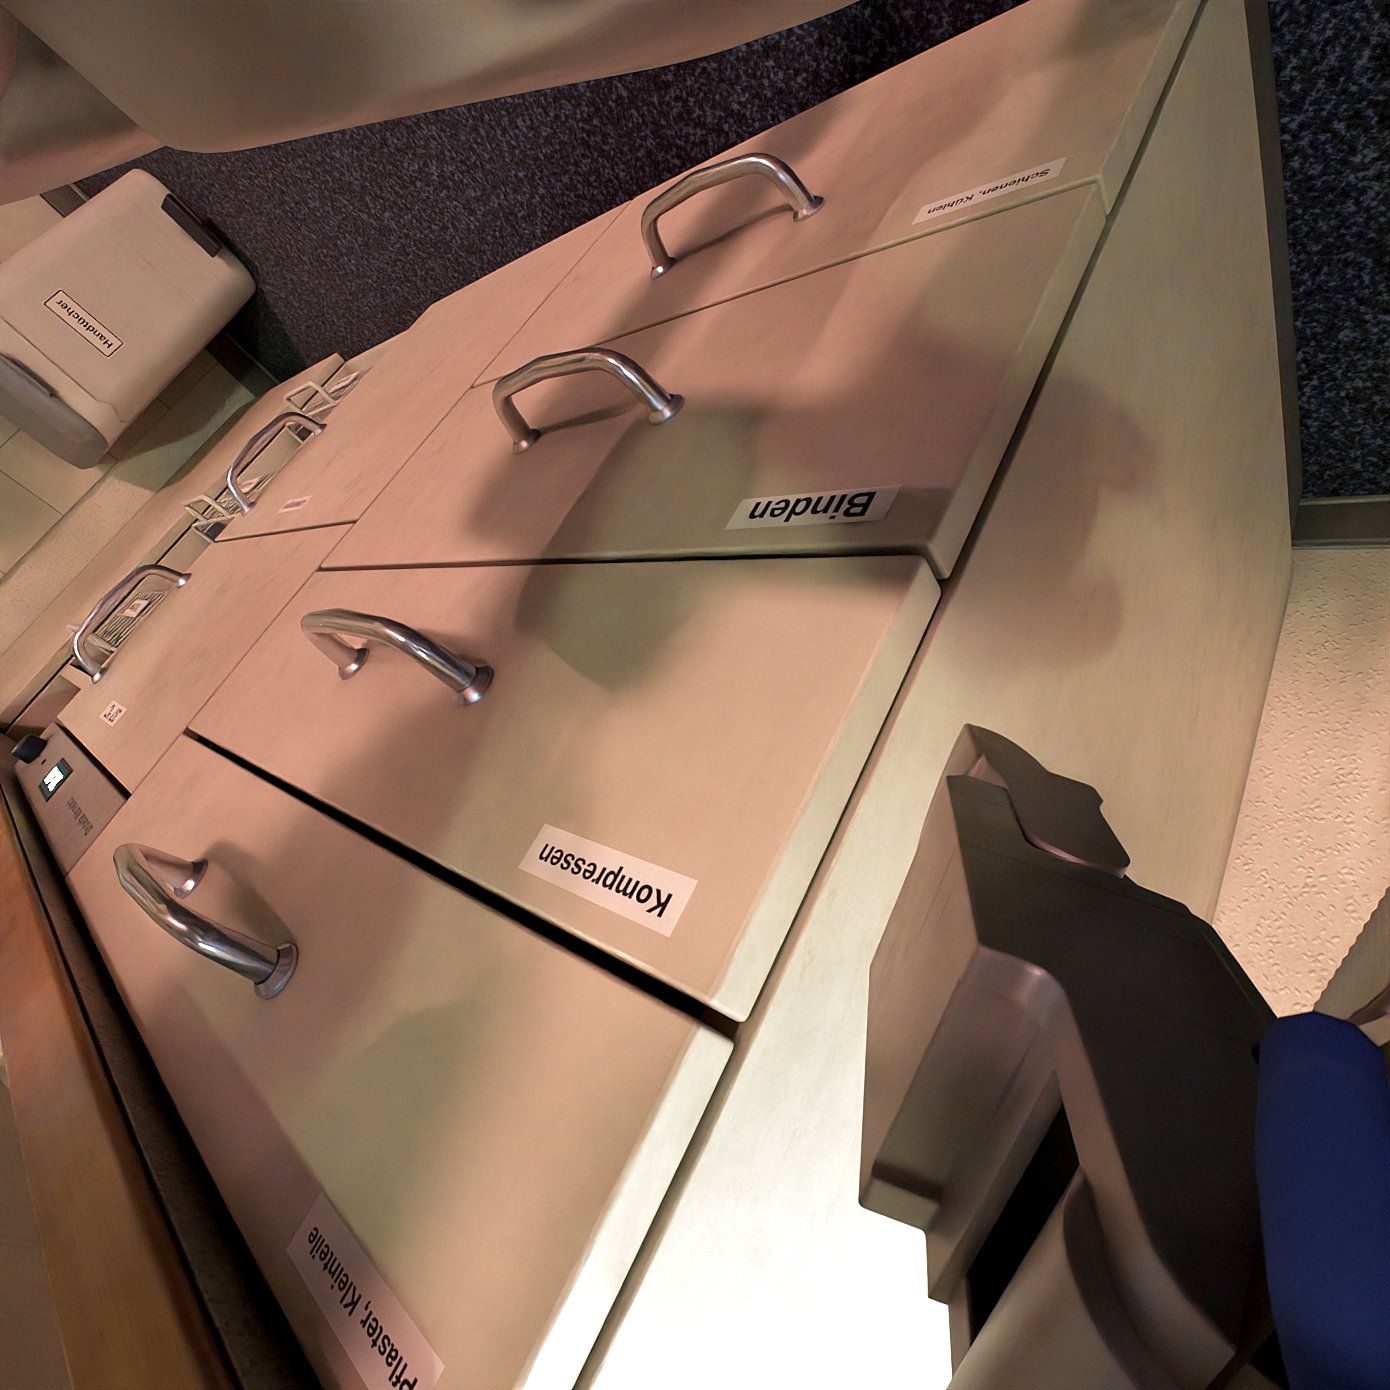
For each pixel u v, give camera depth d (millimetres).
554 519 387
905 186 400
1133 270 334
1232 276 470
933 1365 298
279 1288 195
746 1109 190
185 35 56
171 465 1591
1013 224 316
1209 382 449
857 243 389
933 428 262
